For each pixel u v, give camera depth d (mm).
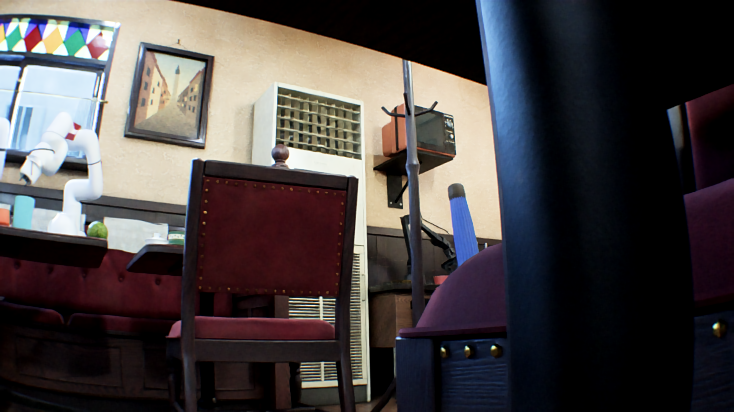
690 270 114
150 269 1992
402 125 3247
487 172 4137
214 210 1356
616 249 111
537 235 124
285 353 1411
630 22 128
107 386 1888
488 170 4148
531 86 129
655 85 124
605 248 112
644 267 108
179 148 2863
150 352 2029
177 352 1387
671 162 119
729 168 544
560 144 120
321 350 1459
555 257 117
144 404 1983
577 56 124
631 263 109
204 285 1344
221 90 3074
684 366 106
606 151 116
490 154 4202
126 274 2431
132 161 2698
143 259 1742
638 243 109
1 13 2286
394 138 3307
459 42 488
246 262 1392
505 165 135
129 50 2794
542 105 125
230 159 3019
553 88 124
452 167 3942
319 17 443
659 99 123
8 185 2246
